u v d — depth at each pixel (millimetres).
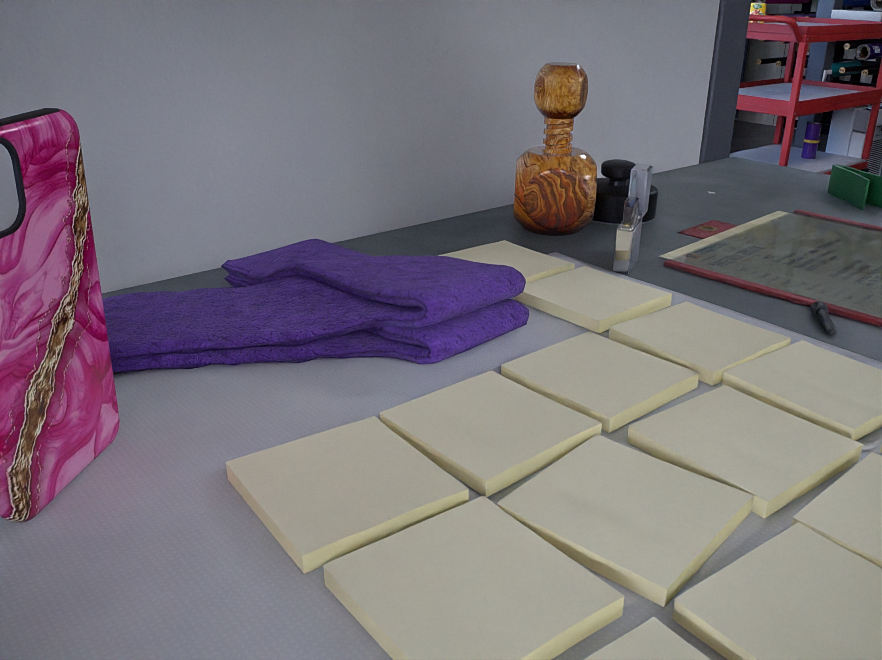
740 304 568
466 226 734
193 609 290
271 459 364
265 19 596
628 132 902
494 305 510
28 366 319
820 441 382
